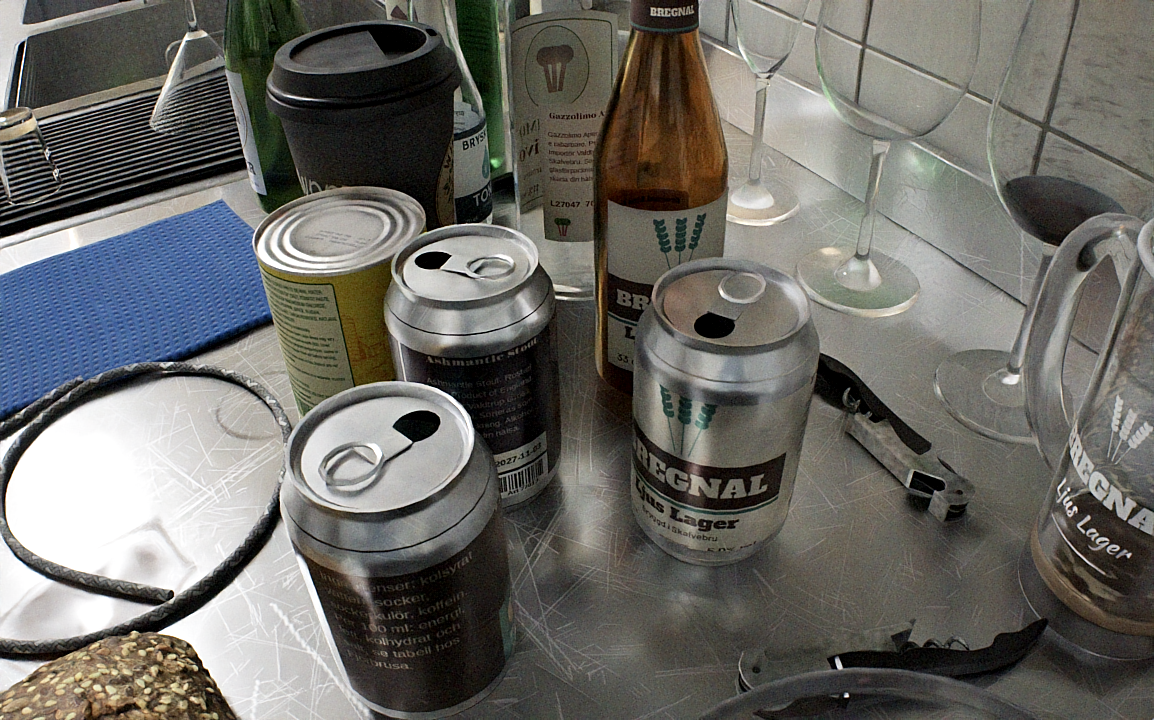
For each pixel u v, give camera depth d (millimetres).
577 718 304
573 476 401
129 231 593
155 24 1124
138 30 1117
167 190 651
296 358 390
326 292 360
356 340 376
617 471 403
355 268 356
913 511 375
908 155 544
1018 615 327
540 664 323
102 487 400
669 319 304
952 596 337
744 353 288
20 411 437
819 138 617
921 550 357
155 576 357
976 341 470
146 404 449
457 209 546
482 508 253
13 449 415
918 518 372
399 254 338
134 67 1141
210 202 630
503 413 339
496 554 269
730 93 694
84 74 1113
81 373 465
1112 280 434
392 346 337
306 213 400
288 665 323
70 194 639
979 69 489
